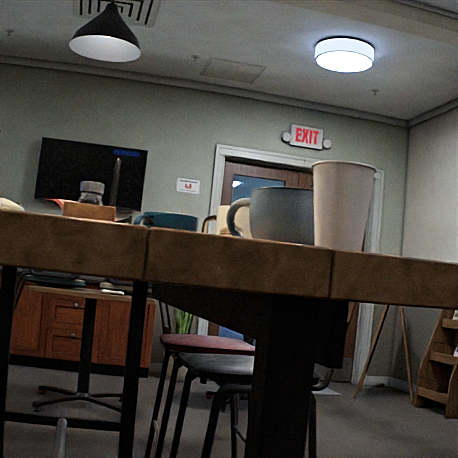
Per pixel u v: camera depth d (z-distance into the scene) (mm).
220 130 5918
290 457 712
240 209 1210
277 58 5038
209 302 1474
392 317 6186
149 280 502
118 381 4974
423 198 5939
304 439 717
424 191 5933
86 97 5657
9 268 2513
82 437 3110
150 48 5081
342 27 4265
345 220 632
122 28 2373
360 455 3280
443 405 5006
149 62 5433
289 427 714
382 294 546
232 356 1930
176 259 507
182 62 5362
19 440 2871
